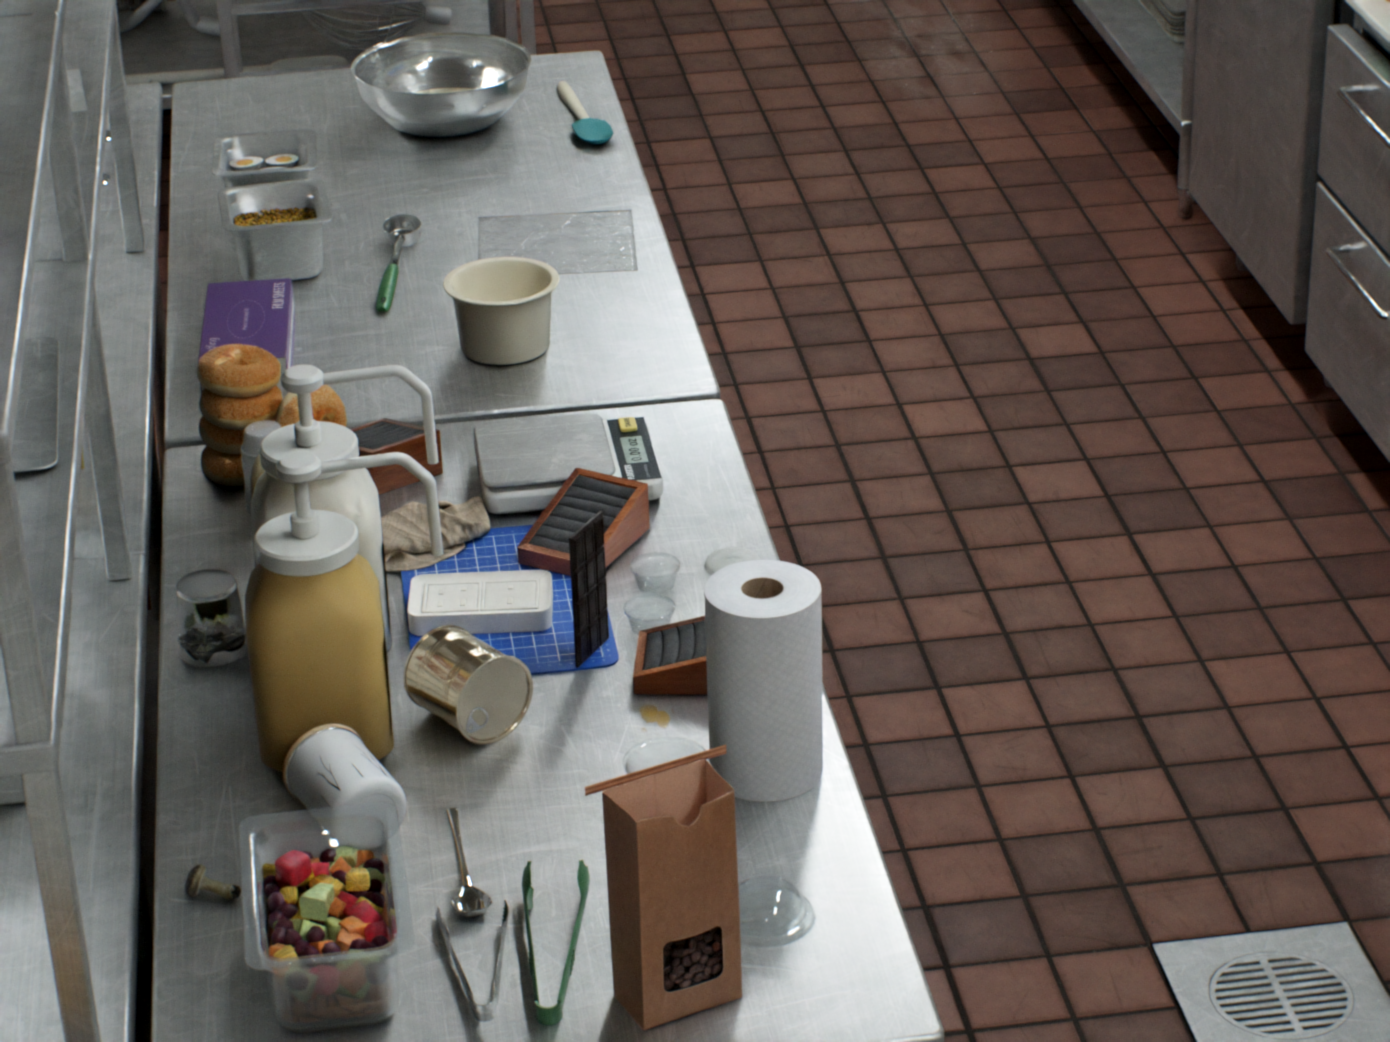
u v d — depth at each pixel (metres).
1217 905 4.606
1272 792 4.875
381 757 3.344
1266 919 4.571
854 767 4.970
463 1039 2.926
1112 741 5.018
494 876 3.164
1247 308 6.516
